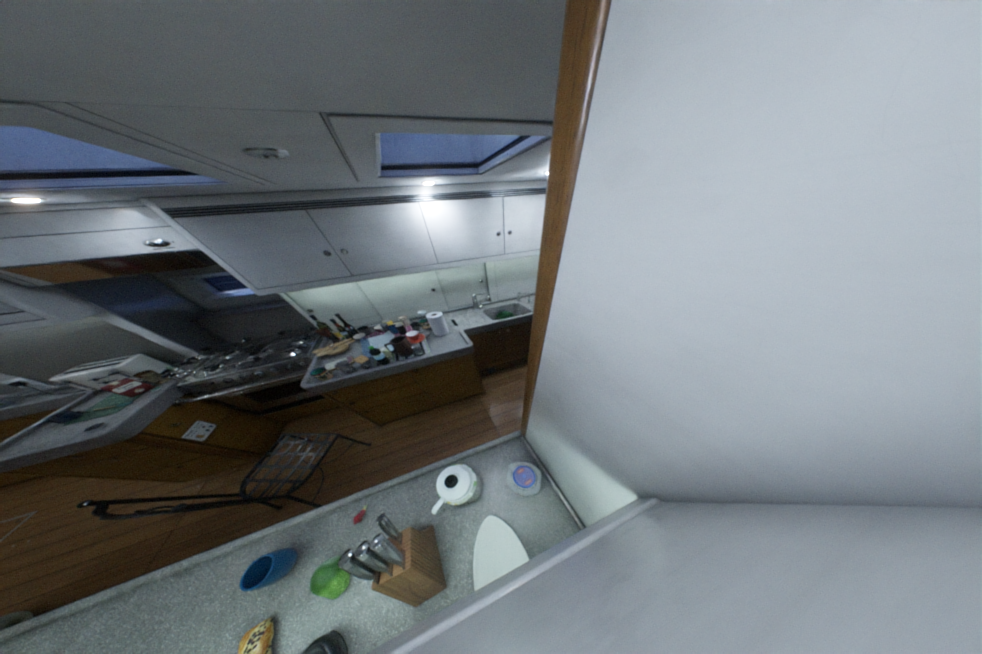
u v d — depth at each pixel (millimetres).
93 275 967
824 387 90
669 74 91
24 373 1214
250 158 501
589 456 339
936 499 78
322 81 264
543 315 272
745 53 74
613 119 116
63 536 1275
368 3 176
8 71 210
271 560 544
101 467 1098
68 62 206
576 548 194
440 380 1569
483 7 188
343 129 385
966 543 60
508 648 106
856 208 68
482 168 865
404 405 1654
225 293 1674
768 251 88
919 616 50
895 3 53
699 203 100
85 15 167
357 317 1693
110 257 947
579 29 110
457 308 1983
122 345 1279
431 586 460
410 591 435
